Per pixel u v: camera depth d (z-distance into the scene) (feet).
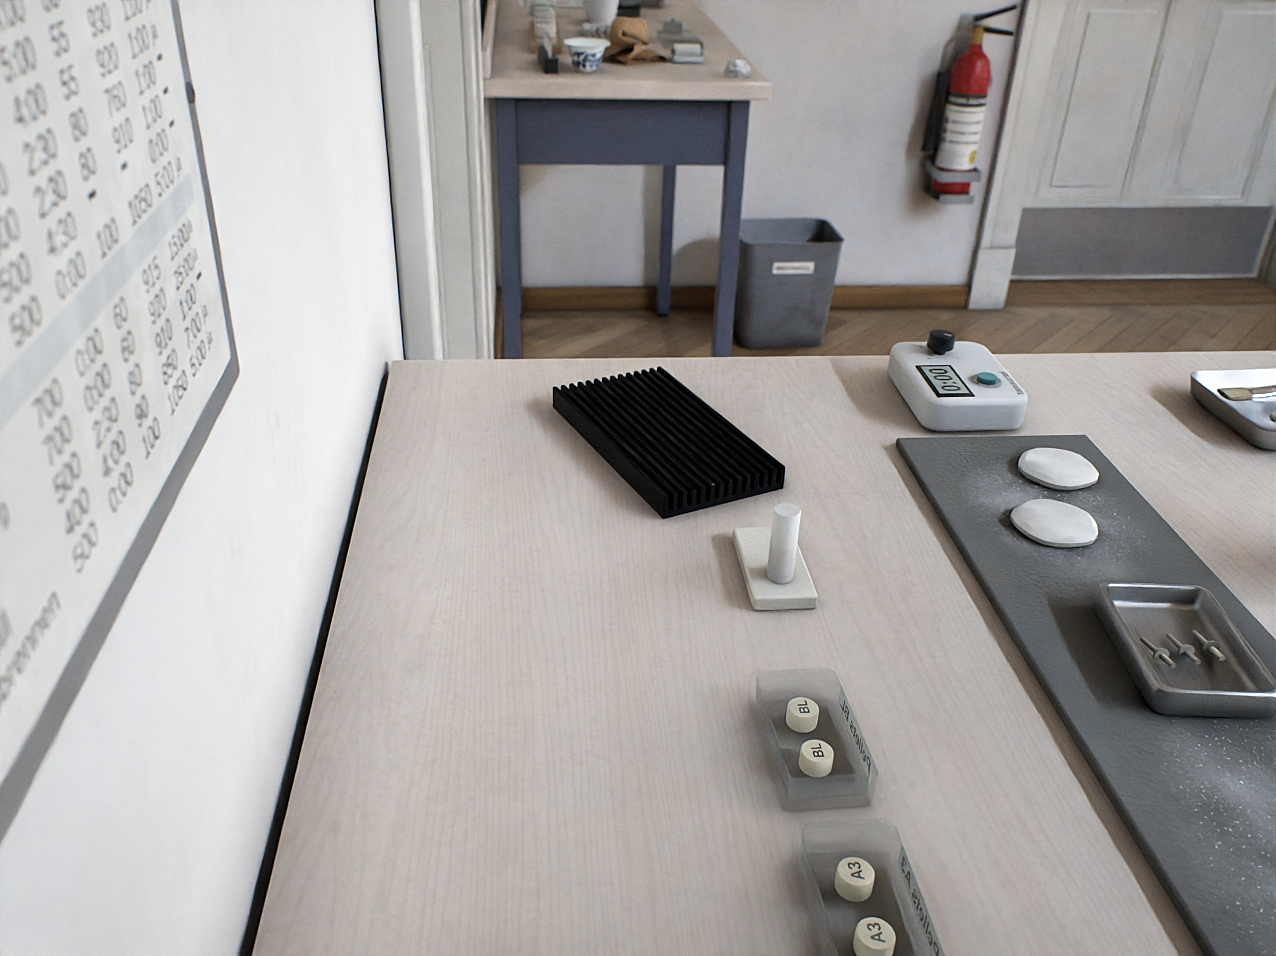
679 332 10.590
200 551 1.064
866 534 1.895
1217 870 1.279
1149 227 11.888
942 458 2.092
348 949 1.177
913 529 1.913
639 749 1.440
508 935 1.197
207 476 1.092
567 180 10.393
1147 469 2.120
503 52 7.241
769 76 10.092
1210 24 10.947
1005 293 11.268
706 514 1.934
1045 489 2.005
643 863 1.284
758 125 10.301
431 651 1.596
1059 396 2.383
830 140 10.430
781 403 2.315
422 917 1.213
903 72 10.183
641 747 1.443
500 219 6.998
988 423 2.202
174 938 0.974
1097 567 1.796
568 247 10.715
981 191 10.811
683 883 1.261
